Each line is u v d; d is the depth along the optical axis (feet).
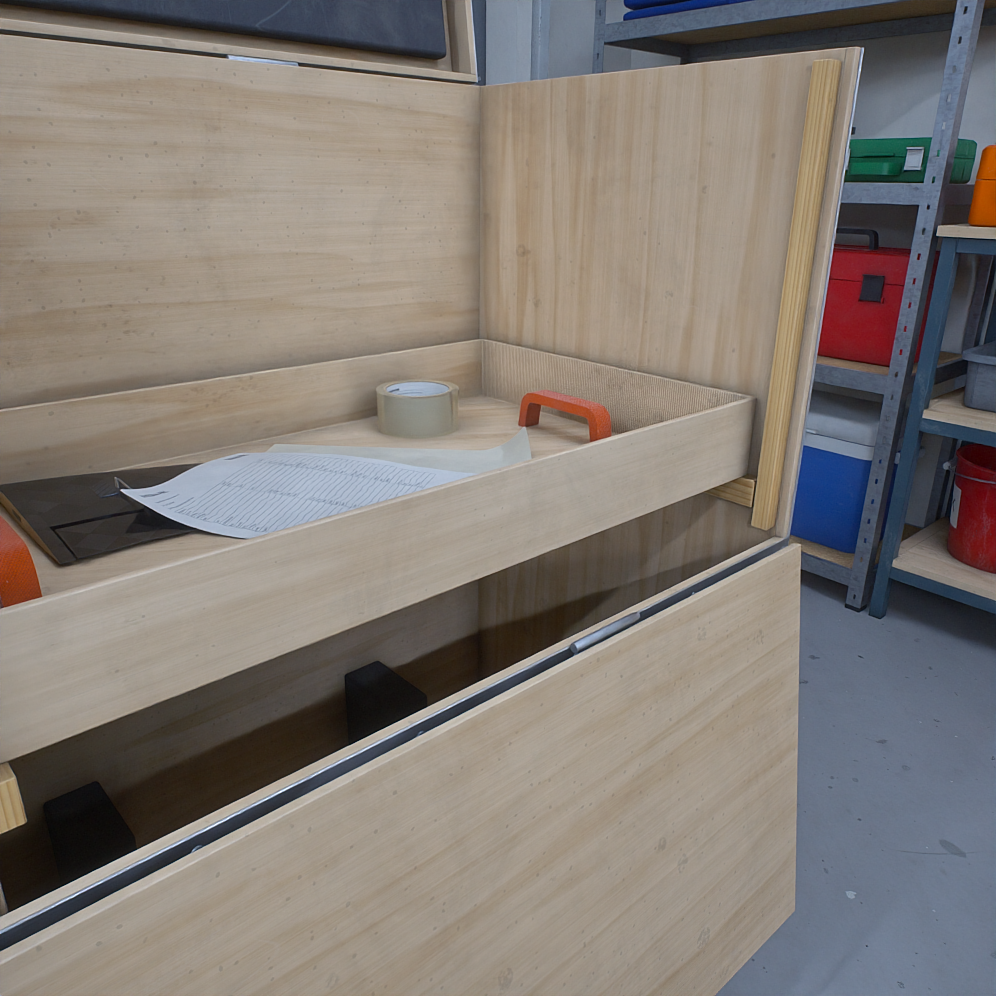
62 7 2.505
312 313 3.204
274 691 3.584
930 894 4.010
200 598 1.592
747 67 2.572
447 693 4.345
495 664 4.322
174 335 2.871
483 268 3.678
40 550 2.194
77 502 2.398
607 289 3.187
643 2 7.031
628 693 2.280
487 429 3.312
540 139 3.259
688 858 2.620
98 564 2.119
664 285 2.990
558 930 2.223
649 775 2.406
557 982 2.254
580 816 2.215
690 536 3.171
